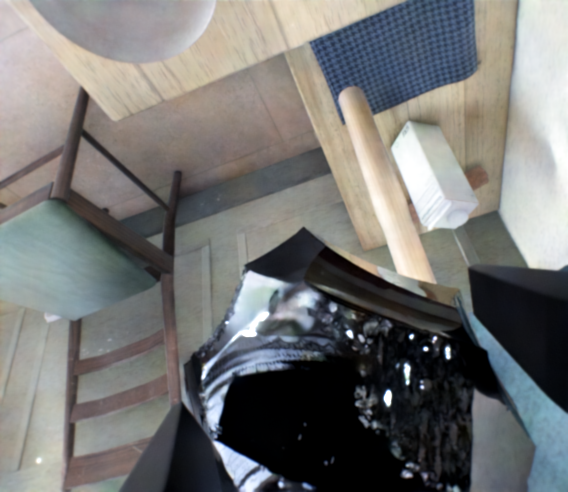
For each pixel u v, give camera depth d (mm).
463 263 1084
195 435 59
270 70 1199
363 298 52
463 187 735
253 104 1282
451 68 723
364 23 648
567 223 749
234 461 62
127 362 1275
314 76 715
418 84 749
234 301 60
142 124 1283
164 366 1224
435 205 721
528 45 682
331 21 298
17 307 1562
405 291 56
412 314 53
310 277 51
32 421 1279
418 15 650
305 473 53
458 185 734
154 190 1511
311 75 713
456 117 832
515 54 738
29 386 1346
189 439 56
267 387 55
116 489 1080
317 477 52
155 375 1218
